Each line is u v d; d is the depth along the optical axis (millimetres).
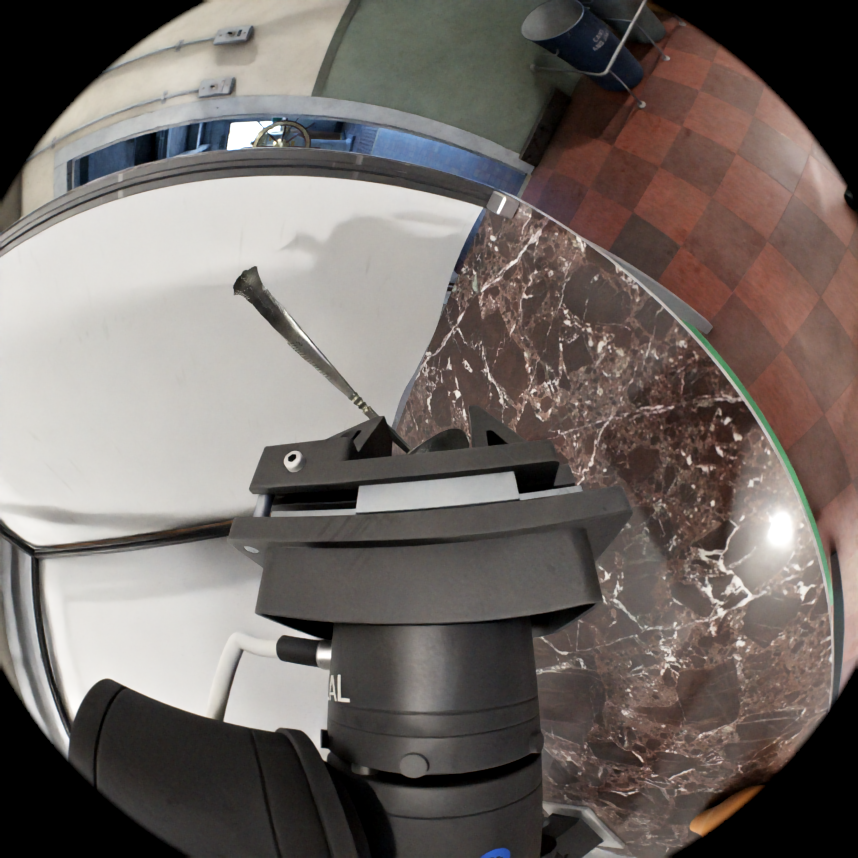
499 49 498
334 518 72
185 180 112
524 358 250
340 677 56
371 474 80
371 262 268
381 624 58
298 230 211
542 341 229
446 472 77
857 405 220
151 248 151
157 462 340
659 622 155
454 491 76
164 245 157
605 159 754
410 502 75
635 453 174
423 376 404
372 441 112
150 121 312
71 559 330
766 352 502
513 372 264
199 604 444
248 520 74
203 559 495
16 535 200
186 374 258
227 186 148
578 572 58
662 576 157
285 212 191
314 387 369
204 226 165
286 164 143
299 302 265
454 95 686
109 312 164
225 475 428
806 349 372
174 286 190
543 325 225
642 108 497
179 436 330
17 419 130
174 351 230
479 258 272
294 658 79
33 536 242
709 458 129
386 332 336
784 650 61
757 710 57
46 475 214
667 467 154
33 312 96
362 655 57
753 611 92
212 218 164
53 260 86
